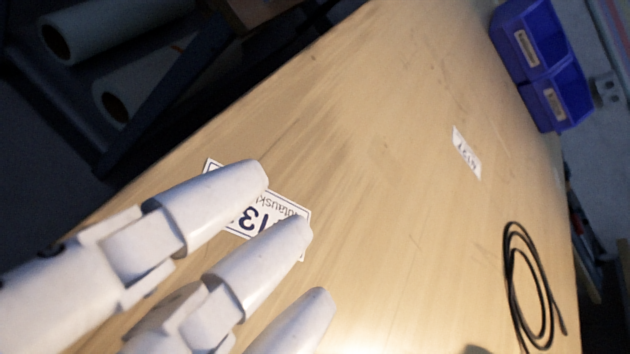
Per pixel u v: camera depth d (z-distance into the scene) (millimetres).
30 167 824
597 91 1451
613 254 1773
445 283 342
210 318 68
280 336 80
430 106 443
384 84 374
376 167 317
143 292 57
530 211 622
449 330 322
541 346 461
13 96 840
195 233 69
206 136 203
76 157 900
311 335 85
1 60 768
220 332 69
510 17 791
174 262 170
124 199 162
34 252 783
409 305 291
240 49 1054
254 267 79
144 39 980
